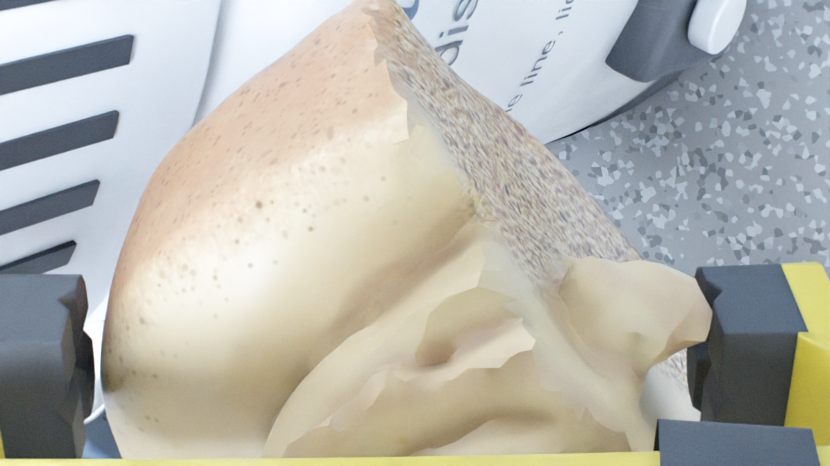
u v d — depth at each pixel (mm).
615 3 355
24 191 212
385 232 175
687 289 177
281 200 173
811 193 436
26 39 198
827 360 173
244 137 181
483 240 174
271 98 183
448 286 171
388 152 169
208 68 234
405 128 168
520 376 165
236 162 179
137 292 183
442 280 173
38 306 181
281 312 179
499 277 169
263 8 245
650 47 366
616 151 466
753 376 179
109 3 209
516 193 191
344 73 176
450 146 176
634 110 459
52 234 225
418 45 185
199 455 194
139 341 184
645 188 463
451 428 170
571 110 391
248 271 176
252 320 178
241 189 175
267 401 188
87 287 246
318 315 181
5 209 211
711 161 450
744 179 446
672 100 452
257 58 250
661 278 177
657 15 363
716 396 184
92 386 195
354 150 169
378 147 169
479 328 169
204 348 180
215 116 190
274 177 173
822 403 175
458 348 170
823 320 178
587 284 176
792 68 430
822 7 421
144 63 220
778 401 181
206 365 182
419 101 174
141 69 220
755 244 449
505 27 316
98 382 553
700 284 189
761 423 183
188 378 184
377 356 173
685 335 177
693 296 177
